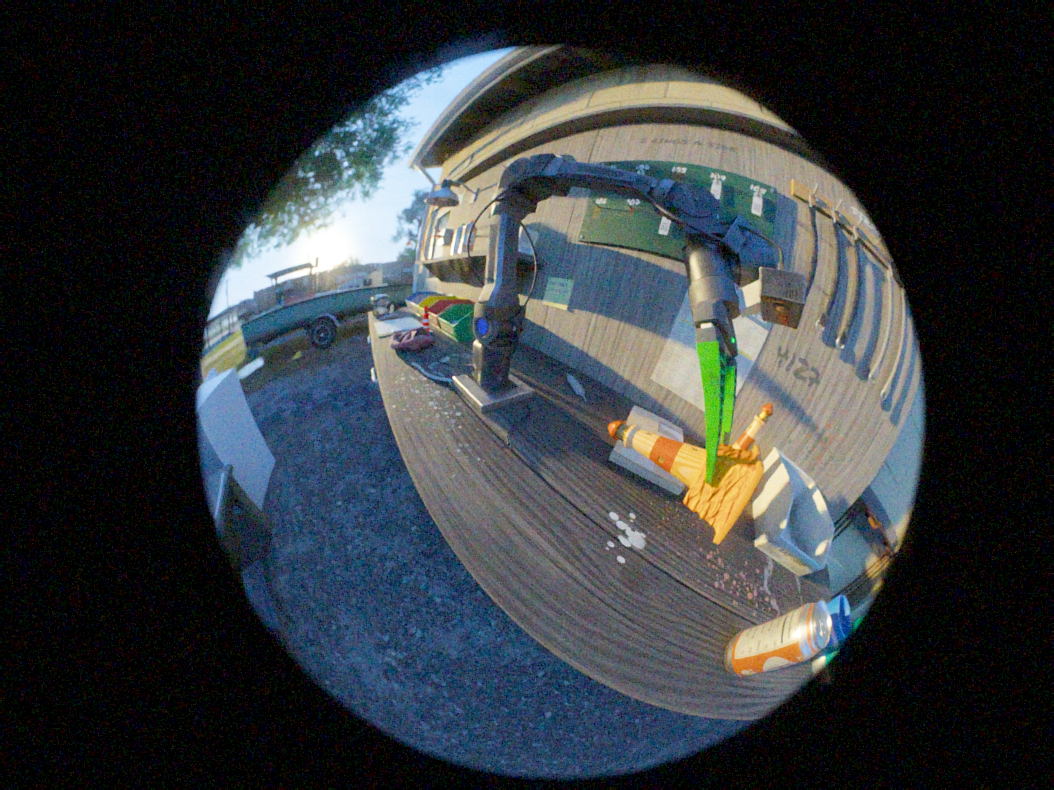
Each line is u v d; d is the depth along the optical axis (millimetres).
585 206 430
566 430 375
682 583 170
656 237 355
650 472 303
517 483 254
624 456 318
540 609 133
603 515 241
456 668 324
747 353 327
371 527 695
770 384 306
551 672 407
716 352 122
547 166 158
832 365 174
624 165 289
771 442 326
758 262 111
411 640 352
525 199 230
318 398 1183
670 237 334
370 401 1455
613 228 408
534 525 210
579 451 335
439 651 365
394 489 940
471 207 735
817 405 223
